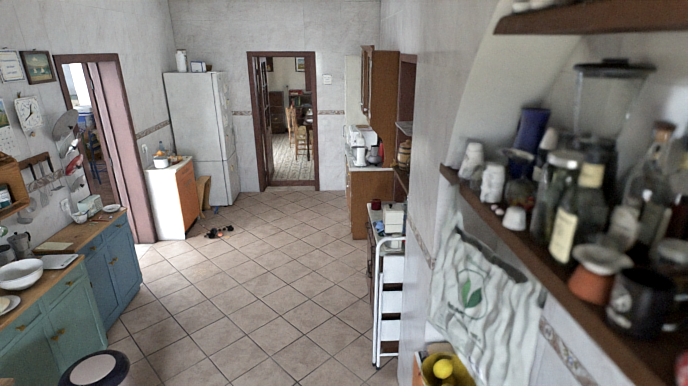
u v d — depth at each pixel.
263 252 4.281
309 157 7.671
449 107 1.408
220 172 5.266
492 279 1.124
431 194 1.681
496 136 1.403
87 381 1.808
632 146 0.925
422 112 1.811
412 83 3.805
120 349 2.908
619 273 0.608
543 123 1.190
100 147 6.306
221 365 2.763
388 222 2.450
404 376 2.405
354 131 4.822
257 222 5.011
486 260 1.148
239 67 5.352
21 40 2.580
